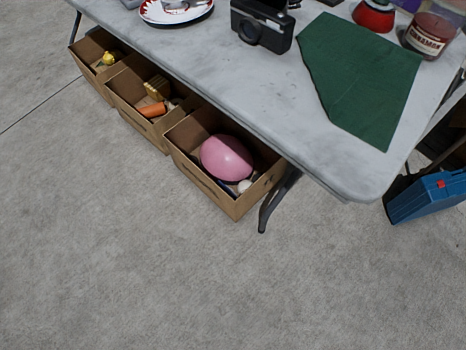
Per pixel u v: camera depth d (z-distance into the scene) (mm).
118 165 1186
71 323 873
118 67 1190
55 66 1511
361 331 892
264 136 393
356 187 342
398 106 409
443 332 879
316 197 1136
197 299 942
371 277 984
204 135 1204
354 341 876
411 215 950
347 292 959
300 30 494
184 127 1048
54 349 827
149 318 902
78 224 1053
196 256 1015
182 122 1016
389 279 979
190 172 1042
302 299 949
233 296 951
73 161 1192
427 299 938
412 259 1014
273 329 899
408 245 1042
